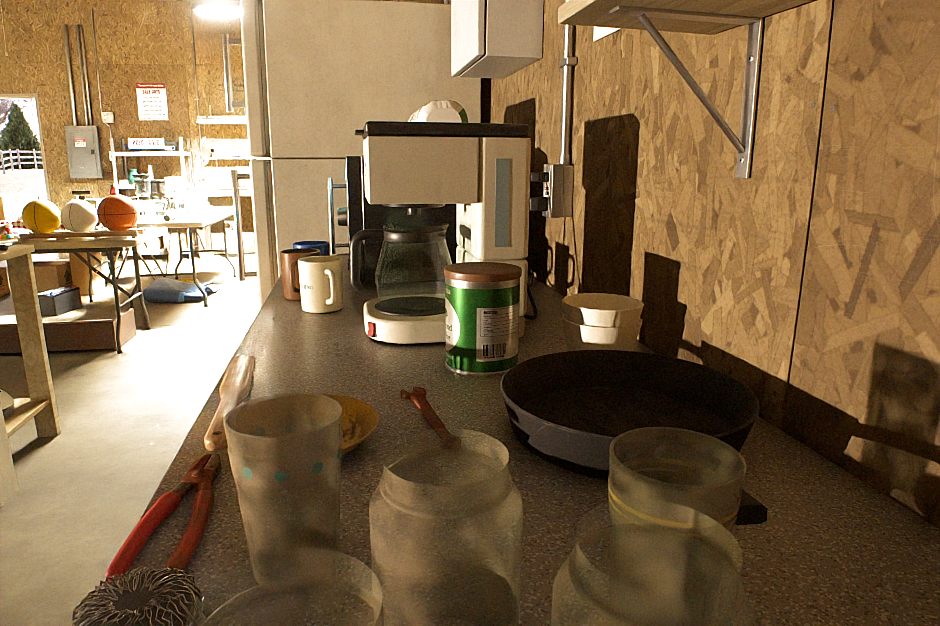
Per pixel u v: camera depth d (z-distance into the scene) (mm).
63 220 3632
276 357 875
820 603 380
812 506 493
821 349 584
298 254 1211
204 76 7632
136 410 2963
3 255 2264
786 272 629
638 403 703
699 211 784
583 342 826
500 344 797
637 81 933
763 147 654
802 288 606
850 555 428
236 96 7764
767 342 663
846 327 551
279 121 1765
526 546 444
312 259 1174
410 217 1333
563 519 478
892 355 502
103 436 2670
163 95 7586
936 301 459
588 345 825
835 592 390
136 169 7515
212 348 3984
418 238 941
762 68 648
